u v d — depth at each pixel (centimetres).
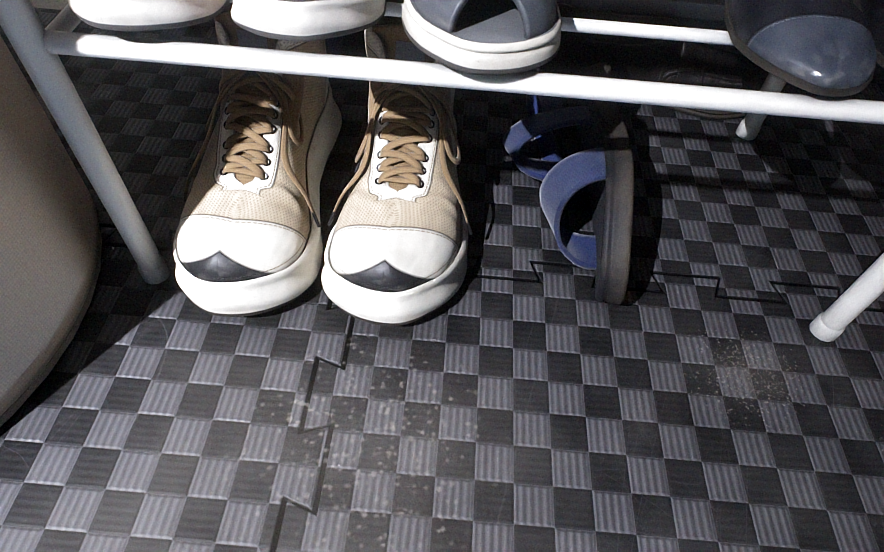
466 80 30.9
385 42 44.0
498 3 32.1
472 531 36.1
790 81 30.6
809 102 30.8
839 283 49.9
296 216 44.6
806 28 30.6
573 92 31.0
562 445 39.8
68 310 41.4
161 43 30.9
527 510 37.0
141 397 40.3
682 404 42.2
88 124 35.1
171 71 63.6
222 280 40.6
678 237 52.3
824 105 30.7
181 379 41.3
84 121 34.8
